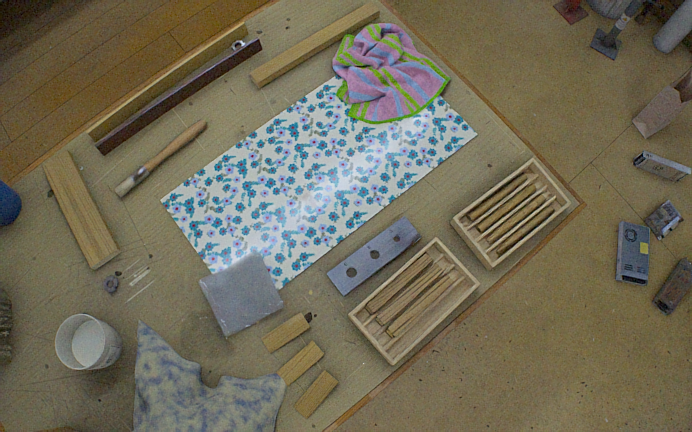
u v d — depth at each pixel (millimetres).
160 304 849
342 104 968
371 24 999
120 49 1924
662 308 1665
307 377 824
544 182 926
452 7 2028
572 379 1607
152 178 916
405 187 923
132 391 804
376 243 883
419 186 927
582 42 2006
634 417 1572
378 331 837
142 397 781
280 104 968
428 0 2034
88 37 1940
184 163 926
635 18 2044
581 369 1617
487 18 2018
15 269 856
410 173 931
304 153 936
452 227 907
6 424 775
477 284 848
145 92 937
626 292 1699
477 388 1593
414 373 1602
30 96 1853
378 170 931
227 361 826
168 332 836
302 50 980
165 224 891
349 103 960
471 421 1562
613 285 1705
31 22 1961
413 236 889
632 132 1888
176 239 884
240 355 830
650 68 1986
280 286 863
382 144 946
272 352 834
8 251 865
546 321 1662
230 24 1969
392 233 890
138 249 876
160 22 1966
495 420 1564
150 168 904
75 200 880
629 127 1894
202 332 839
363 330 820
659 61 2000
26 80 1875
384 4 1048
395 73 967
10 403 786
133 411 795
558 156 1842
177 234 887
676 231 1773
